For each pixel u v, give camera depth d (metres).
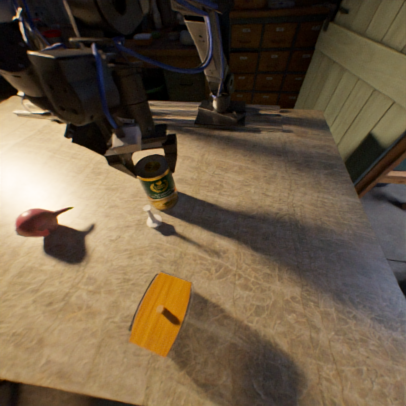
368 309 0.340
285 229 0.440
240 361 0.302
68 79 0.201
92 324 0.339
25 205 0.510
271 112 0.757
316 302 0.348
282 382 0.287
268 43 1.394
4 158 0.634
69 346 0.323
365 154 0.838
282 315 0.337
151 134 0.326
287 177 0.539
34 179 0.570
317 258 0.396
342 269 0.381
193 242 0.429
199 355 0.308
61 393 0.858
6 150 0.660
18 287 0.384
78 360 0.311
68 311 0.354
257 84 1.621
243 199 0.497
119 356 0.311
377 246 0.408
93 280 0.385
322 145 0.621
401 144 0.732
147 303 0.285
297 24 1.305
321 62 1.068
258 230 0.441
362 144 0.848
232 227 0.448
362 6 0.812
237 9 1.322
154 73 2.072
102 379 0.297
